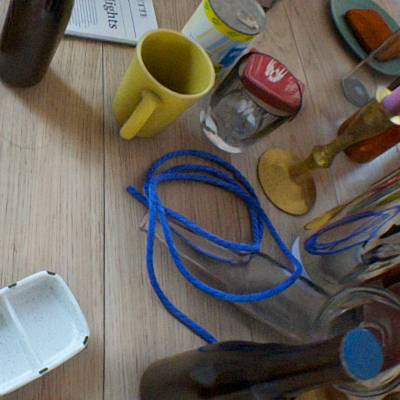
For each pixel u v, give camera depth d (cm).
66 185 50.0
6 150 50.1
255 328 47.6
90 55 59.6
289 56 70.8
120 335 43.8
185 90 53.4
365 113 45.8
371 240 42.0
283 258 52.8
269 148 60.3
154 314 45.7
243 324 47.5
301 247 50.5
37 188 49.0
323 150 51.9
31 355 39.2
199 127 58.7
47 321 42.0
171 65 54.0
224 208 53.9
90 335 43.1
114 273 46.7
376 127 45.2
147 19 64.3
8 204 47.3
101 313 44.4
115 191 51.2
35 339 41.0
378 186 42.7
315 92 68.5
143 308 45.7
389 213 40.1
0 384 38.4
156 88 46.8
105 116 55.7
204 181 55.0
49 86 55.6
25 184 48.8
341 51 75.9
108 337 43.5
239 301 43.8
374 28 78.0
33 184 49.1
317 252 48.1
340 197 59.8
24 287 42.6
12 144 50.6
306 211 56.5
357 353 22.8
